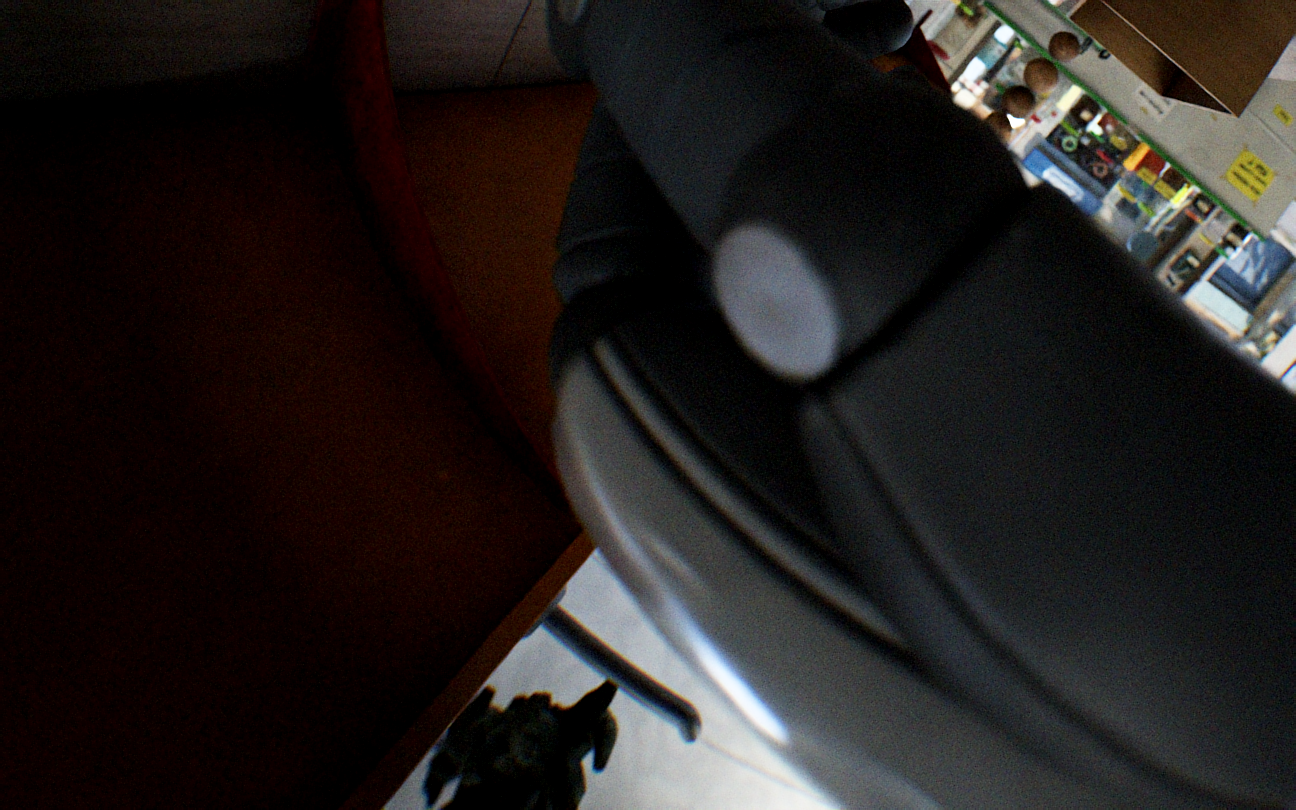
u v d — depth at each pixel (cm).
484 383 7.9
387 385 5.6
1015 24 170.6
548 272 16.1
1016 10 171.0
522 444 7.7
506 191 17.3
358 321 6.1
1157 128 165.5
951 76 225.5
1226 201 161.9
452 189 14.1
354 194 8.7
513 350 11.3
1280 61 35.7
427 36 15.0
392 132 8.8
